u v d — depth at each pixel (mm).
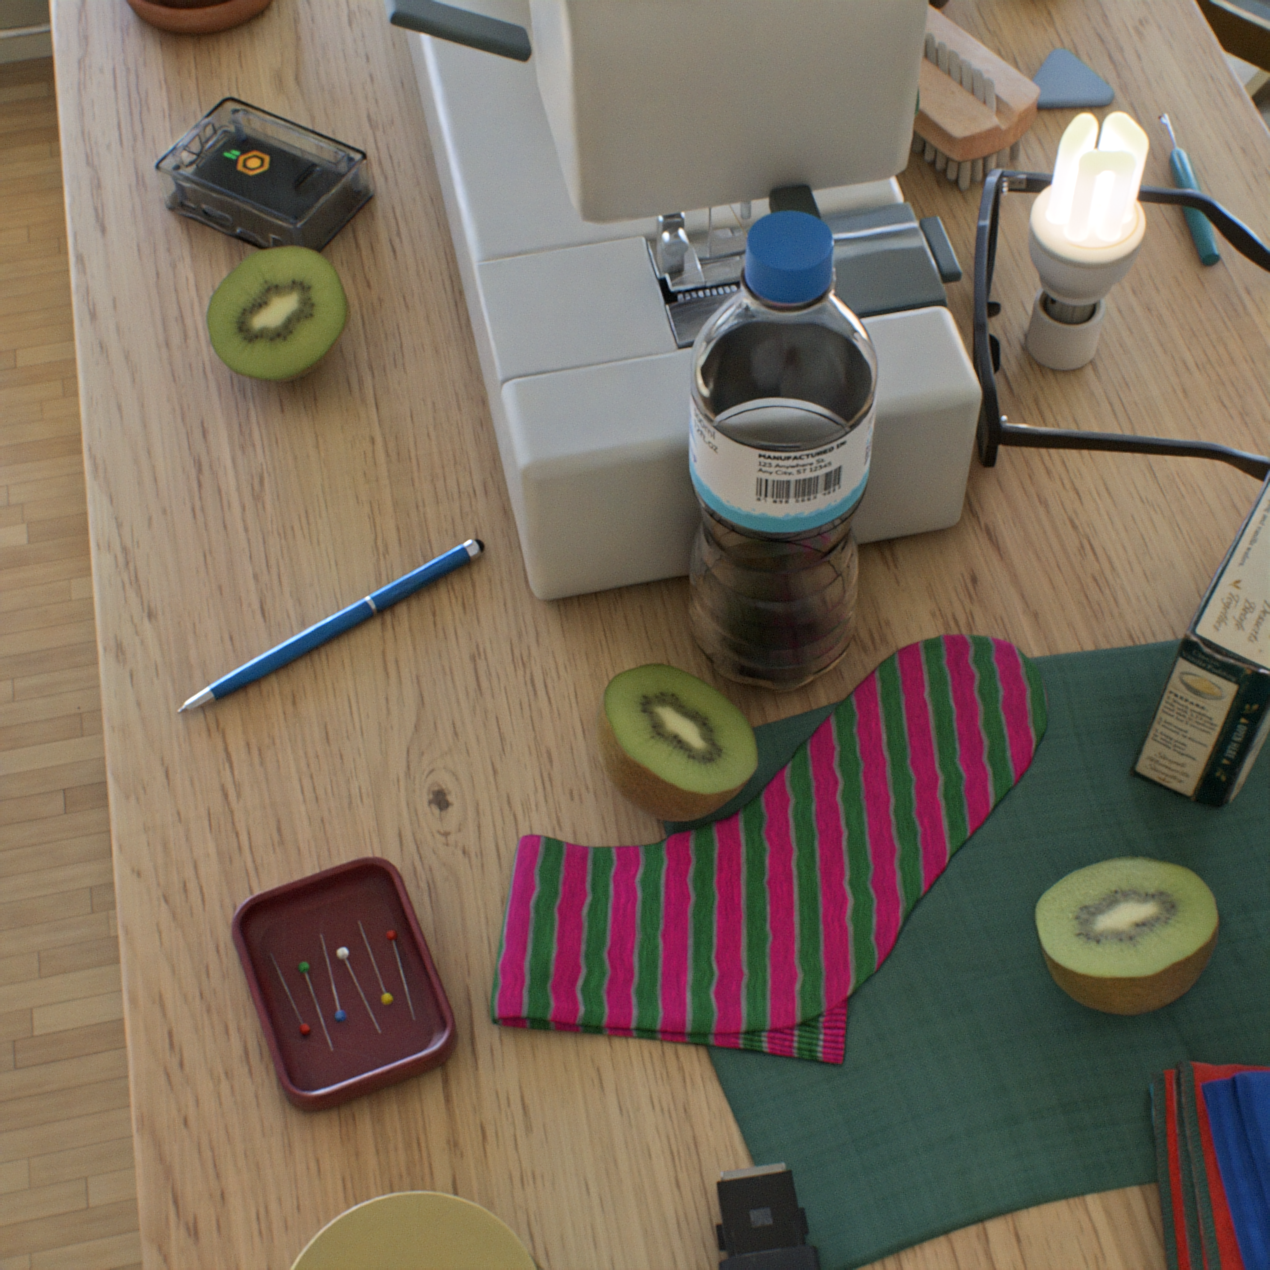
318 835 733
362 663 775
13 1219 1411
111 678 772
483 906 716
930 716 754
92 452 836
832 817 731
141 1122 673
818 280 614
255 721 761
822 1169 660
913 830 728
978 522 810
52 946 1528
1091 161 762
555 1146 666
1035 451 830
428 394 851
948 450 758
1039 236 799
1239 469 794
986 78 888
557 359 747
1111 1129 666
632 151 636
